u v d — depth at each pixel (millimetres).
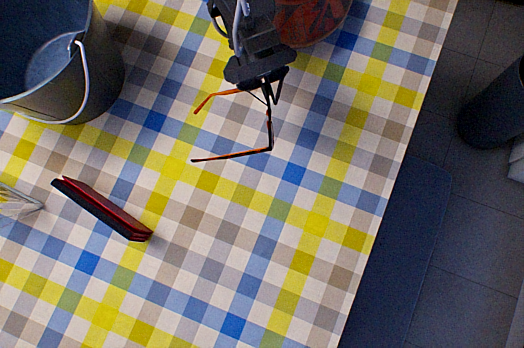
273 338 749
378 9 877
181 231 798
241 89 615
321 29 776
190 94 857
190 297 771
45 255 801
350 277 764
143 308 771
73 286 786
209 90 857
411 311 1469
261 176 813
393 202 1553
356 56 856
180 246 792
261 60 577
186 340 755
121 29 897
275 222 793
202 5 900
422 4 874
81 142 847
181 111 850
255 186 809
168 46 883
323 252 776
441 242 1522
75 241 804
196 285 775
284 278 770
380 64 850
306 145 822
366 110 831
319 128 828
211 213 802
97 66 723
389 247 1519
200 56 874
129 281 783
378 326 1464
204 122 843
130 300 775
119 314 771
